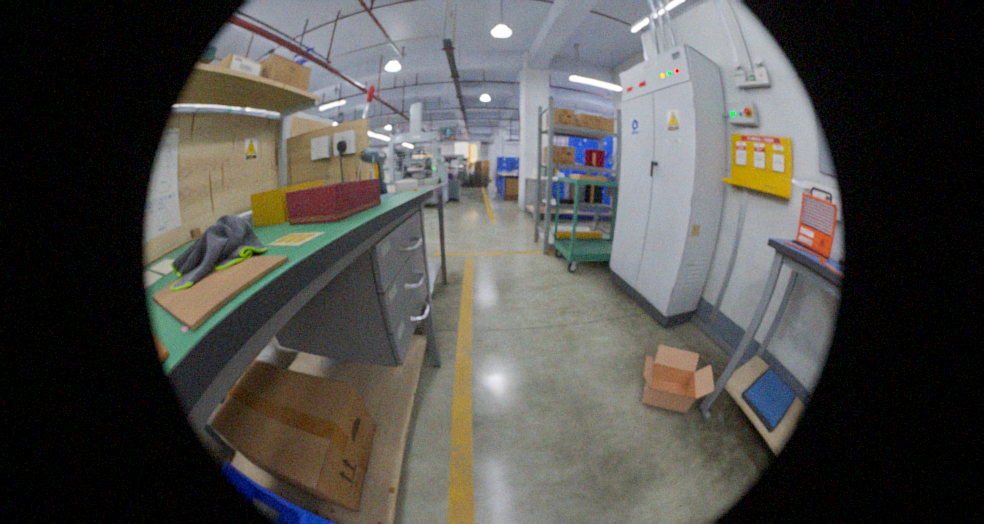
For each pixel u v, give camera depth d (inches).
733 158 32.78
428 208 220.28
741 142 28.69
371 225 13.41
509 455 24.71
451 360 43.73
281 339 19.81
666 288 47.67
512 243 116.88
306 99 24.21
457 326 54.63
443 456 24.12
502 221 164.51
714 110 31.46
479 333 52.34
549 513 15.43
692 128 34.06
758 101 19.97
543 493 18.49
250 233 7.70
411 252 27.62
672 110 38.60
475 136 628.28
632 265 63.04
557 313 59.78
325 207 12.55
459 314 59.47
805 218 12.34
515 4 90.24
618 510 13.50
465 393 35.97
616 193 92.96
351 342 20.07
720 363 32.74
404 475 20.16
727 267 38.52
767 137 20.89
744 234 32.93
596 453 23.29
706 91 29.98
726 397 24.02
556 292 70.51
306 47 83.11
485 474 21.74
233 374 3.46
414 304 28.04
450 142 777.22
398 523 12.79
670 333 46.91
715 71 27.72
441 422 29.90
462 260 95.04
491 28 121.07
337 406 15.84
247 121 18.01
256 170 22.79
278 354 35.79
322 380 18.28
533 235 131.21
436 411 31.87
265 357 33.41
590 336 50.02
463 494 18.57
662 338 45.75
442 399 34.38
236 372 3.63
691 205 38.58
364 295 18.45
